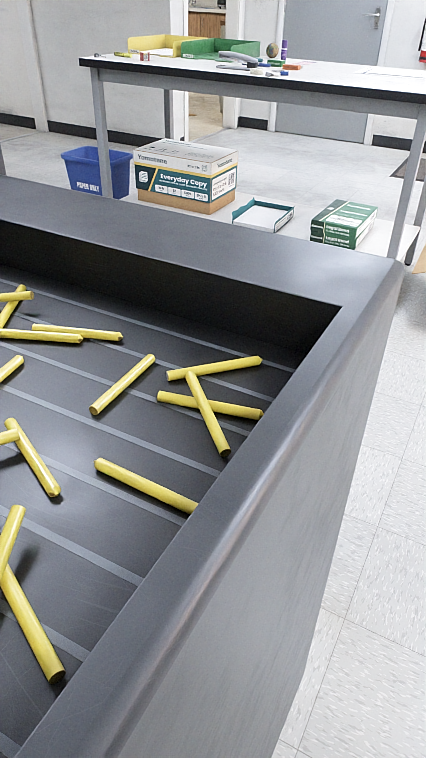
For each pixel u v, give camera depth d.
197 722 0.316
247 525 0.288
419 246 3.132
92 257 0.590
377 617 1.269
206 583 0.258
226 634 0.315
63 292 0.612
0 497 0.368
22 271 0.652
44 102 5.041
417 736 1.068
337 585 1.334
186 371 0.481
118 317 0.570
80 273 0.611
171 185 2.814
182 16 4.243
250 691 0.475
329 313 0.489
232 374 0.493
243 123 5.598
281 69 2.336
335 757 1.035
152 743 0.243
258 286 0.510
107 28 4.392
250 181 4.069
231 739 0.459
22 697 0.266
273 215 2.755
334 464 0.526
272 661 0.554
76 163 3.068
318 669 1.168
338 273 0.534
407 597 1.313
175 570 0.258
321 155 4.771
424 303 2.559
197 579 0.256
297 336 0.518
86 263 0.599
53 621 0.298
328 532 0.673
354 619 1.263
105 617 0.301
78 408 0.447
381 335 0.553
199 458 0.405
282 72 2.166
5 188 0.716
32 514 0.357
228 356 0.517
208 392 0.470
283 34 5.002
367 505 1.544
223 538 0.276
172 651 0.233
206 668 0.295
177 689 0.254
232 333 0.551
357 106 2.062
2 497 0.368
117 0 4.237
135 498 0.371
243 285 0.517
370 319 0.471
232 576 0.285
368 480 1.623
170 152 2.777
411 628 1.249
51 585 0.316
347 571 1.367
